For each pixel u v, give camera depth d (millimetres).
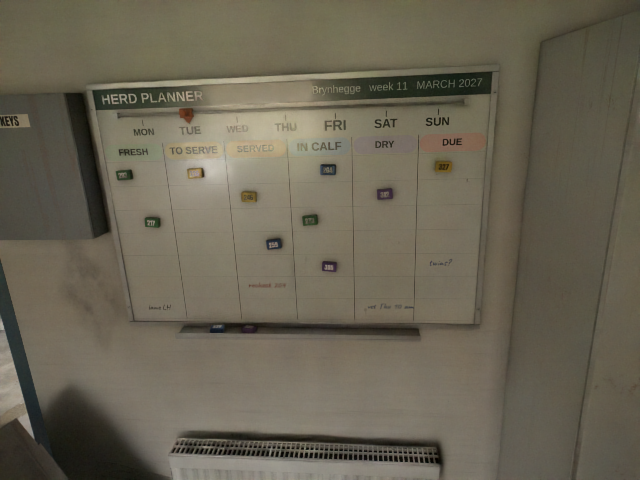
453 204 1107
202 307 1261
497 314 1198
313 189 1128
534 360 1028
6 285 1315
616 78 688
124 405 1408
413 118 1054
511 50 1004
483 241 1124
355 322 1230
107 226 1225
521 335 1111
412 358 1262
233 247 1197
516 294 1143
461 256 1145
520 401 1124
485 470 1353
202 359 1329
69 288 1298
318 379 1312
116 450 1466
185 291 1251
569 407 856
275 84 1061
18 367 1401
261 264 1204
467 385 1271
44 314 1333
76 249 1258
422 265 1162
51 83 1124
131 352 1345
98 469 1498
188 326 1281
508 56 1008
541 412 991
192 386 1362
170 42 1067
